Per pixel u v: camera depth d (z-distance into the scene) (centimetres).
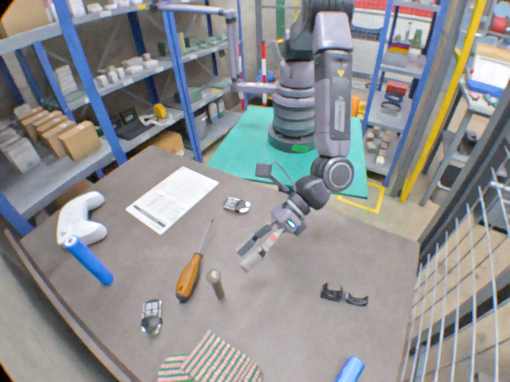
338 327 38.1
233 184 65.5
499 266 137.3
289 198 39.6
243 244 41.6
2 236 61.7
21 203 57.1
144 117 175.0
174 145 196.7
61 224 50.7
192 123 199.1
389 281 43.7
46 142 70.4
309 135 86.6
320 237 52.0
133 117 177.6
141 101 198.2
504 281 57.7
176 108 196.8
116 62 165.6
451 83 115.9
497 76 142.4
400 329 37.0
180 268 46.9
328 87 34.7
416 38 219.1
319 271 46.0
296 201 38.1
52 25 46.7
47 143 70.4
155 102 201.6
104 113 68.0
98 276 41.1
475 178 43.9
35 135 81.4
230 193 62.9
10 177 66.4
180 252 49.7
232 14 71.7
